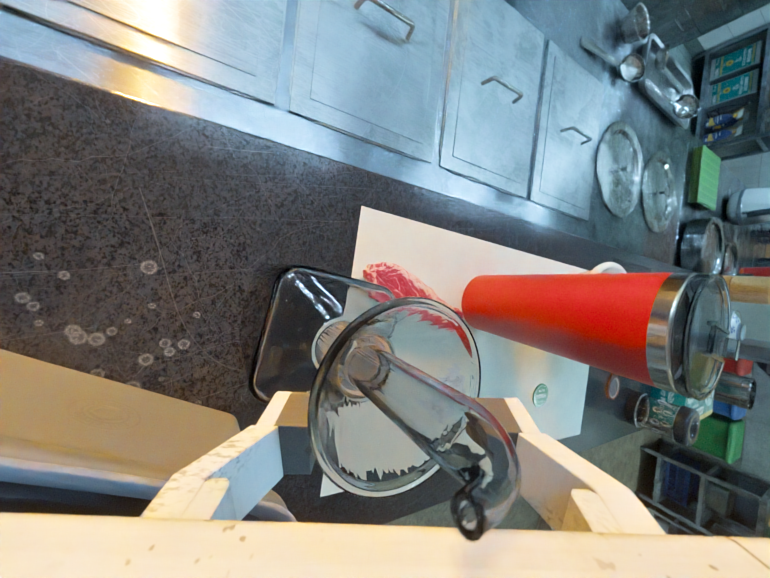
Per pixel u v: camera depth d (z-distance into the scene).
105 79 0.304
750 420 2.899
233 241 0.239
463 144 0.536
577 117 0.706
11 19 0.271
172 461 0.152
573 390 0.510
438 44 0.497
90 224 0.197
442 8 0.497
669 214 1.016
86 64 0.296
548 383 0.471
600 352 0.226
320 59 0.402
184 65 0.330
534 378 0.452
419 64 0.479
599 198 0.793
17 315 0.183
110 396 0.181
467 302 0.352
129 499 0.213
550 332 0.260
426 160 0.501
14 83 0.177
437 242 0.342
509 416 0.086
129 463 0.117
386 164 0.470
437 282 0.346
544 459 0.074
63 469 0.096
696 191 1.161
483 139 0.560
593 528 0.056
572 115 0.695
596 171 0.777
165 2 0.317
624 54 0.809
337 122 0.421
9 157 0.178
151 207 0.212
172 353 0.224
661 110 0.933
